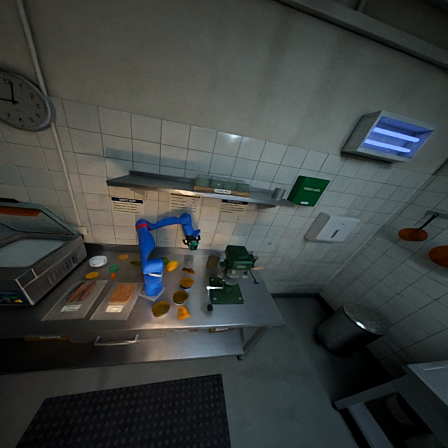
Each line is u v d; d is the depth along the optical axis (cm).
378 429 95.4
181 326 81.7
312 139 100.8
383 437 92.7
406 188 131.0
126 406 98.5
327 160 109.5
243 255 87.3
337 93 88.6
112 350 111.1
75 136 85.3
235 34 71.5
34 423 87.6
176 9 65.6
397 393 113.9
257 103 86.9
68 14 63.2
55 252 86.9
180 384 111.8
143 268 80.0
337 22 72.2
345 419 108.7
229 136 94.1
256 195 100.2
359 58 81.3
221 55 74.8
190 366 122.5
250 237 141.0
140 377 112.2
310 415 107.8
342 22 71.8
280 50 76.2
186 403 103.7
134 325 78.6
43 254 88.3
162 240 131.3
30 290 75.4
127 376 111.6
